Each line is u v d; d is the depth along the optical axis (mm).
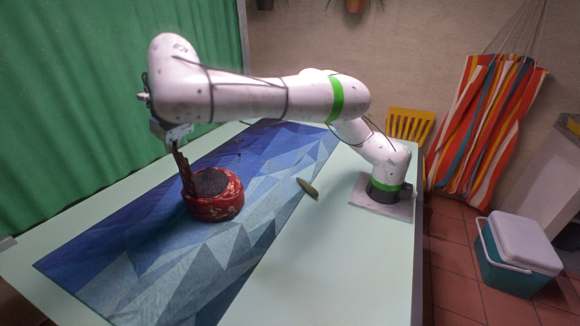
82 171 979
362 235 869
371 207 973
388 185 950
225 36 1518
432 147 2147
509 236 1497
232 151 1363
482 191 1966
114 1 932
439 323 1385
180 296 669
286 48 2264
